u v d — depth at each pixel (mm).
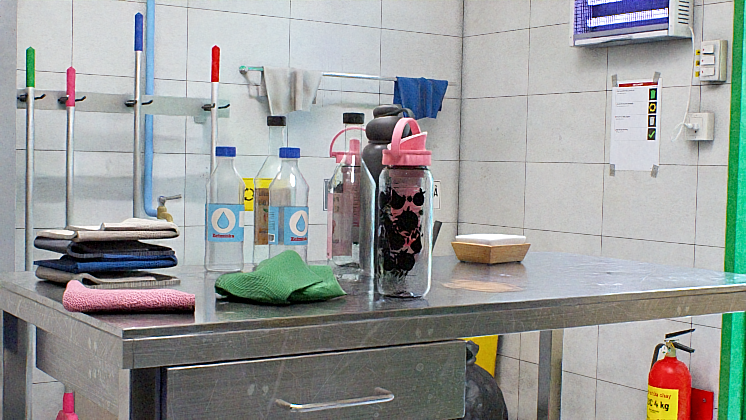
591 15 3649
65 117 3380
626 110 3531
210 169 3387
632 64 3509
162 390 1164
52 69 3348
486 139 4142
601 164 3631
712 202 3243
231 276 1366
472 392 3630
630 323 3527
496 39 4086
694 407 3292
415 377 1341
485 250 1939
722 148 3210
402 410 1333
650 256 3452
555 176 3821
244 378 1205
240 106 3724
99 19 3424
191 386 1169
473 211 4213
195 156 3639
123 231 1475
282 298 1319
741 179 3168
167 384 1153
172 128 3586
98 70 3432
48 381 3396
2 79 2818
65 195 3394
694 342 3305
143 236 1494
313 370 1256
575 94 3732
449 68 4231
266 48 3769
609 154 3600
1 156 2828
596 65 3646
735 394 3210
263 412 1221
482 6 4154
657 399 3213
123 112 3267
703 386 3277
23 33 3291
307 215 1690
